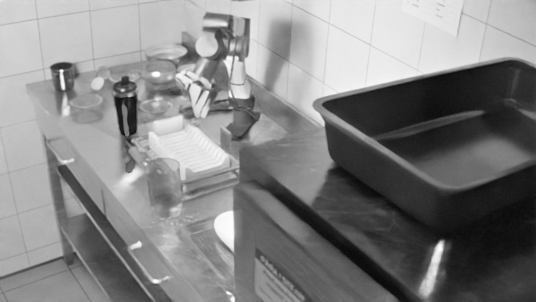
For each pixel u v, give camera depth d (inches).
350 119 43.25
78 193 95.65
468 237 38.56
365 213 38.74
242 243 41.55
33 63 90.70
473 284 35.12
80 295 104.64
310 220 38.73
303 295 37.84
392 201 39.35
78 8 91.51
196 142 81.93
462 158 45.91
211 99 70.69
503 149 48.11
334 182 40.90
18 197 99.43
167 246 66.81
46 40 90.41
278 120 91.64
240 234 41.35
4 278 103.98
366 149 38.77
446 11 65.18
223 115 91.81
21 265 105.63
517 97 54.34
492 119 52.03
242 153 42.21
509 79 53.91
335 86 81.96
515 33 60.37
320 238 37.36
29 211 102.09
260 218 38.70
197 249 66.96
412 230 38.16
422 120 48.35
